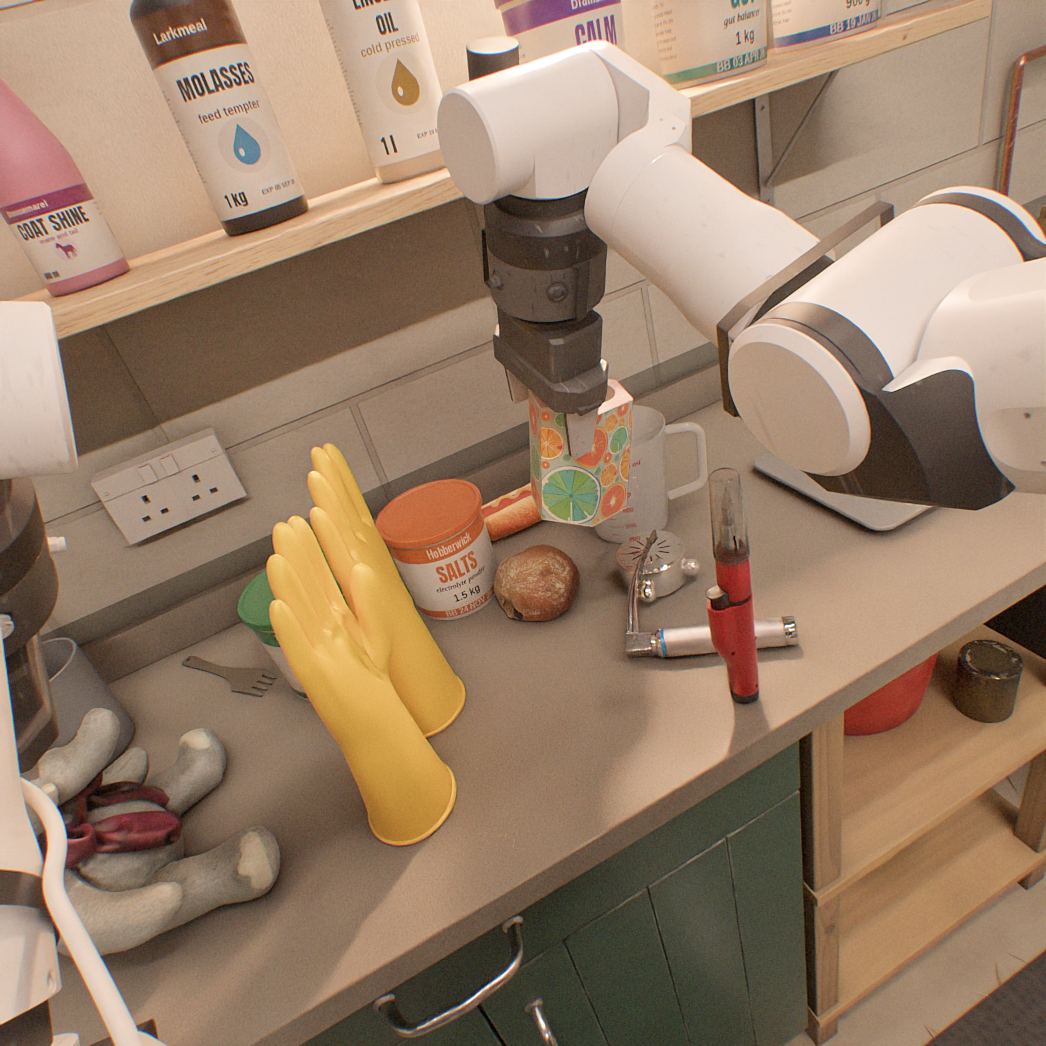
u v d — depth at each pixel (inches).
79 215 23.08
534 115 15.90
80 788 21.98
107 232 24.09
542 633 30.69
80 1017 21.42
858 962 43.94
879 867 48.26
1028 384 9.21
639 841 26.07
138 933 20.89
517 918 24.74
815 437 11.93
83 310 21.24
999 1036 42.81
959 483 10.58
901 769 38.43
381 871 23.03
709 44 28.13
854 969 43.68
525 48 26.71
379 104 25.15
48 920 8.00
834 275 11.80
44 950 7.72
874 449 11.24
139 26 22.01
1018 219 11.60
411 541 30.19
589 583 32.70
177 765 27.34
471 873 22.18
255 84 23.61
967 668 38.39
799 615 27.72
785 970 37.19
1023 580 26.64
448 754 26.43
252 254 22.50
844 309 11.09
